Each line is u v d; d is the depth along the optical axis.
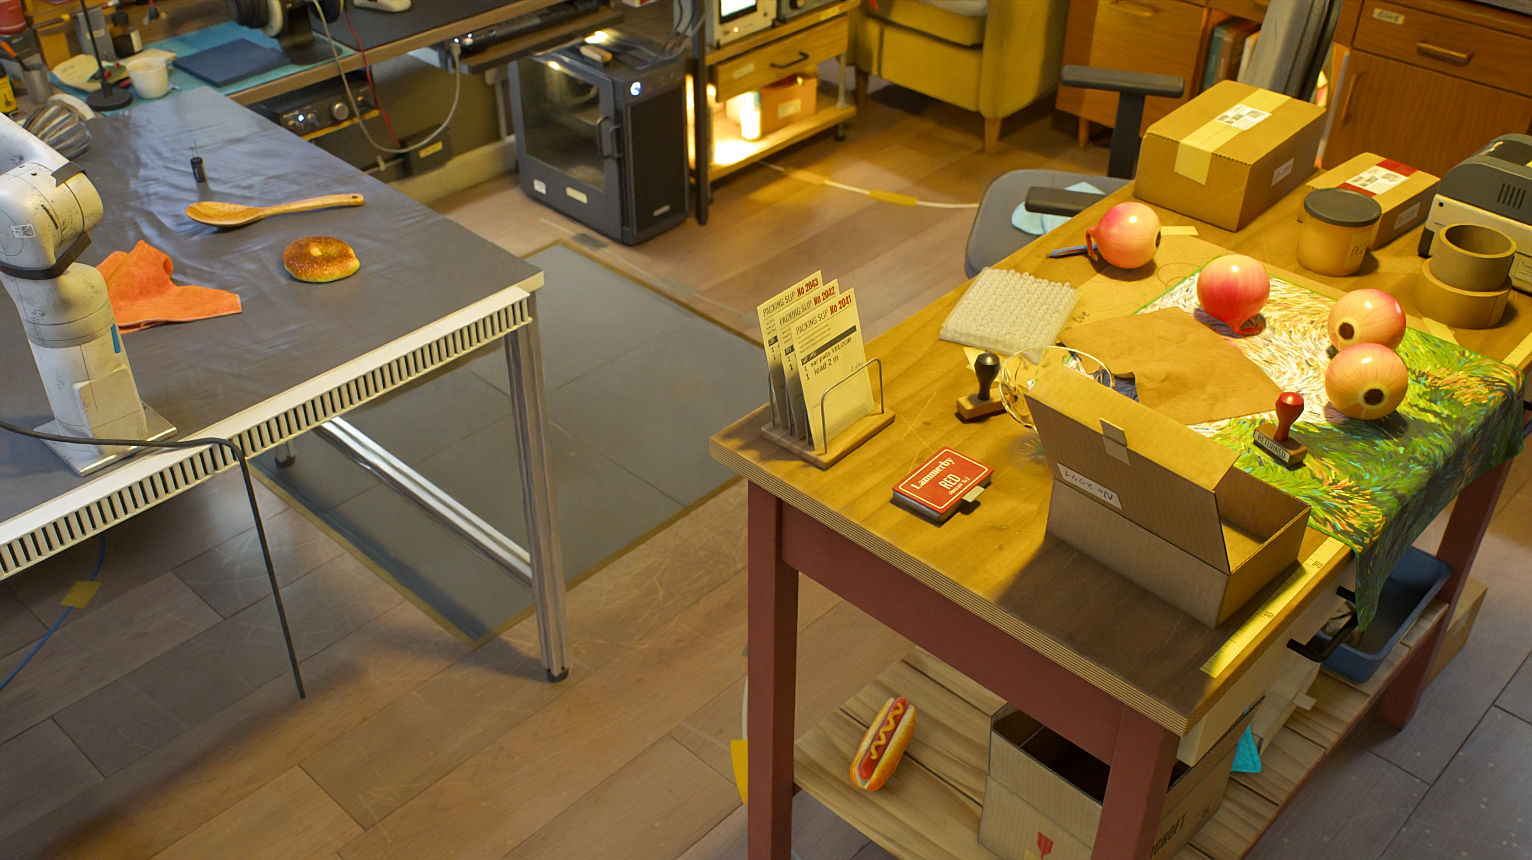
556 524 2.315
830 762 1.987
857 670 2.527
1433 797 2.315
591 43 3.604
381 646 2.567
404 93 3.716
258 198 2.215
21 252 1.530
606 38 3.635
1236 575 1.357
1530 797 2.316
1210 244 1.984
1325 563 1.461
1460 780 2.343
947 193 3.967
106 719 2.427
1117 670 1.341
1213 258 1.952
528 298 2.063
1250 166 1.950
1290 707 2.005
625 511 2.870
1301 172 2.114
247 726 2.416
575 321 3.431
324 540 2.794
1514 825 2.272
